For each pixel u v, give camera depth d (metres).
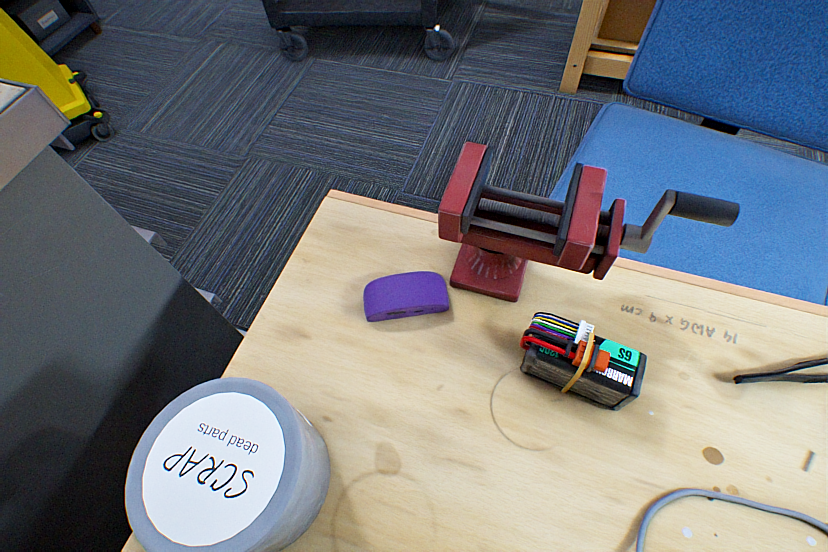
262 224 1.387
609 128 0.854
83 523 0.434
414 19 1.613
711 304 0.345
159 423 0.248
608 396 0.290
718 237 0.719
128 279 0.408
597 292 0.356
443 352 0.339
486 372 0.328
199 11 2.067
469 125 1.558
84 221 0.352
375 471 0.298
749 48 0.720
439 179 1.437
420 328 0.350
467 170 0.300
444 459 0.299
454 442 0.305
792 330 0.330
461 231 0.296
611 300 0.352
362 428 0.313
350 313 0.361
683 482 0.283
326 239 0.401
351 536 0.280
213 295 0.608
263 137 1.593
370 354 0.341
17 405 0.340
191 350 0.520
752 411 0.303
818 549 0.261
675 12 0.741
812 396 0.305
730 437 0.295
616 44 1.480
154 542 0.218
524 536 0.274
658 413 0.306
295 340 0.351
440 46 1.687
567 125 1.527
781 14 0.670
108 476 0.449
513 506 0.283
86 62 1.910
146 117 1.693
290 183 1.469
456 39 1.825
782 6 0.662
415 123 1.581
